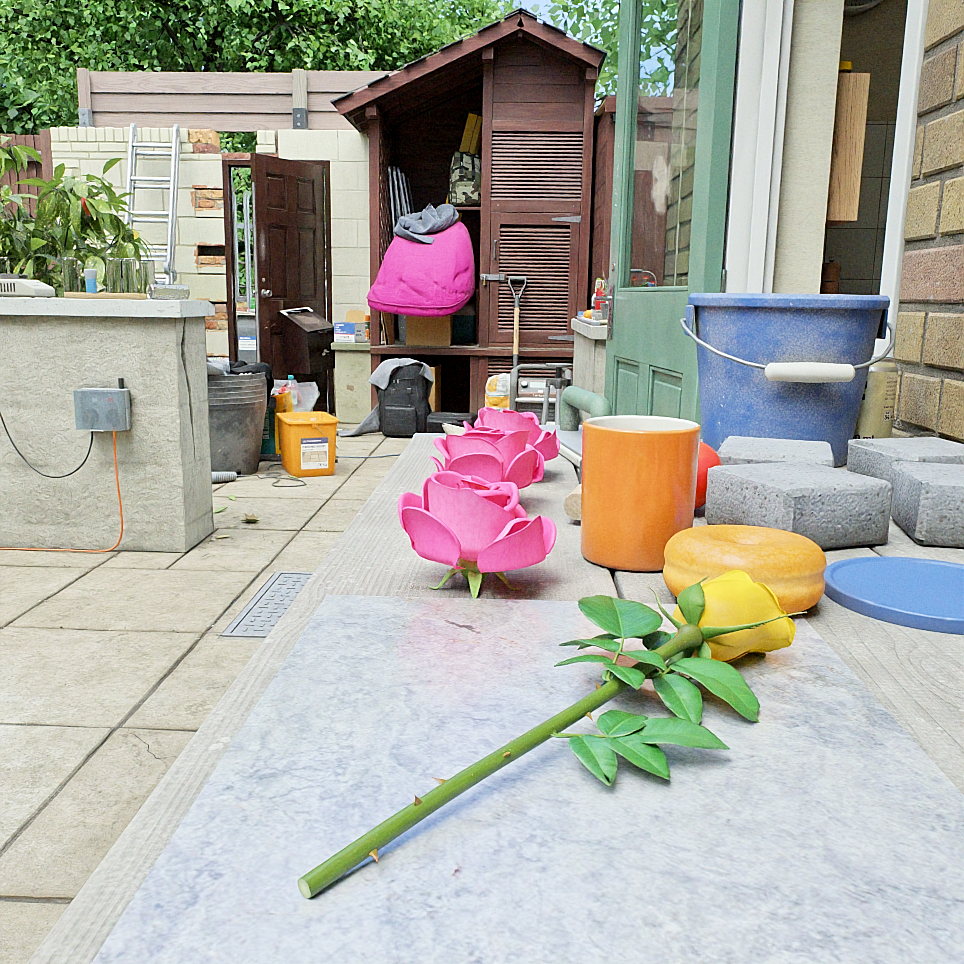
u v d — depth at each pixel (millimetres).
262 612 2886
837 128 2147
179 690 2311
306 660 450
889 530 737
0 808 1772
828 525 664
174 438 3453
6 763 1937
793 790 337
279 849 296
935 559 655
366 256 7502
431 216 6503
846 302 935
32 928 1440
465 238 6491
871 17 2685
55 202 4898
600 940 257
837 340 953
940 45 1088
